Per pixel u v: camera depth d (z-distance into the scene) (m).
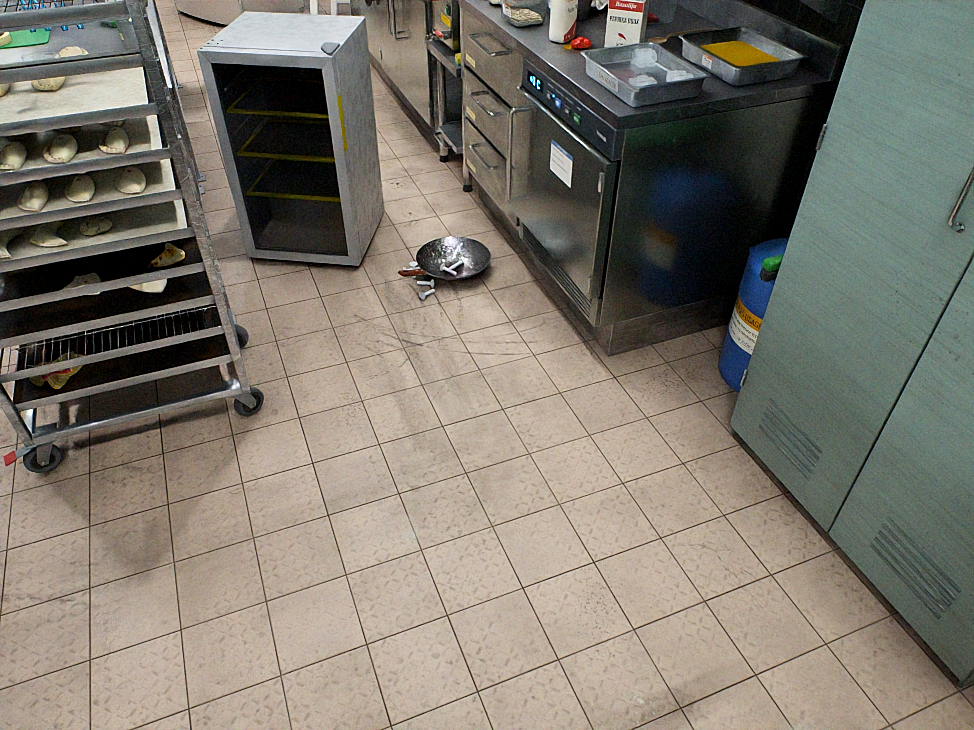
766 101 2.181
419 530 2.077
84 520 2.098
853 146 1.618
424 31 3.424
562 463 2.265
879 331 1.678
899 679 1.761
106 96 1.794
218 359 2.216
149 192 1.887
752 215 2.466
